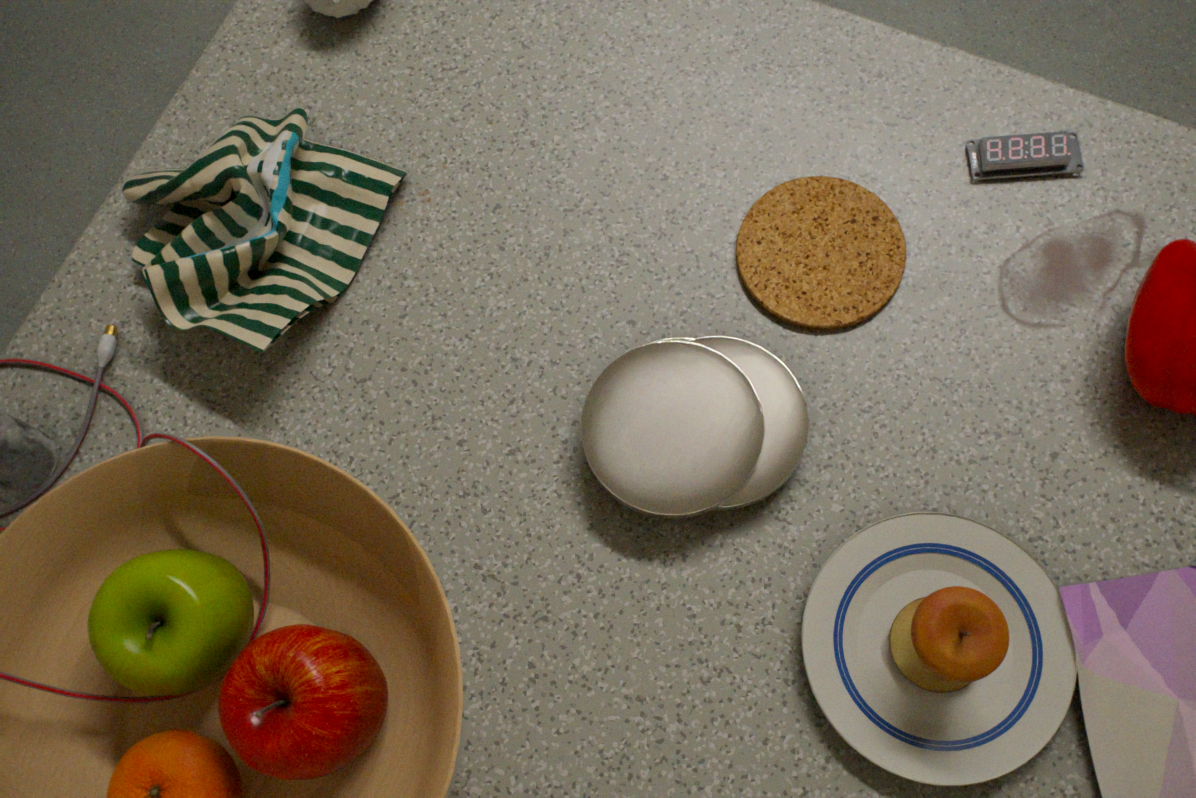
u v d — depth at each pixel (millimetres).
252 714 514
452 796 562
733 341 606
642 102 681
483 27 706
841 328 625
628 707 569
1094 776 543
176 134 697
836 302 624
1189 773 540
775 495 598
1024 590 562
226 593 542
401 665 561
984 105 663
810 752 556
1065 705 542
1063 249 630
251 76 707
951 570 573
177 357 649
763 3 697
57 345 657
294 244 662
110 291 666
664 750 561
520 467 613
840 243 635
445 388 631
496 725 571
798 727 560
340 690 512
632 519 600
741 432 579
